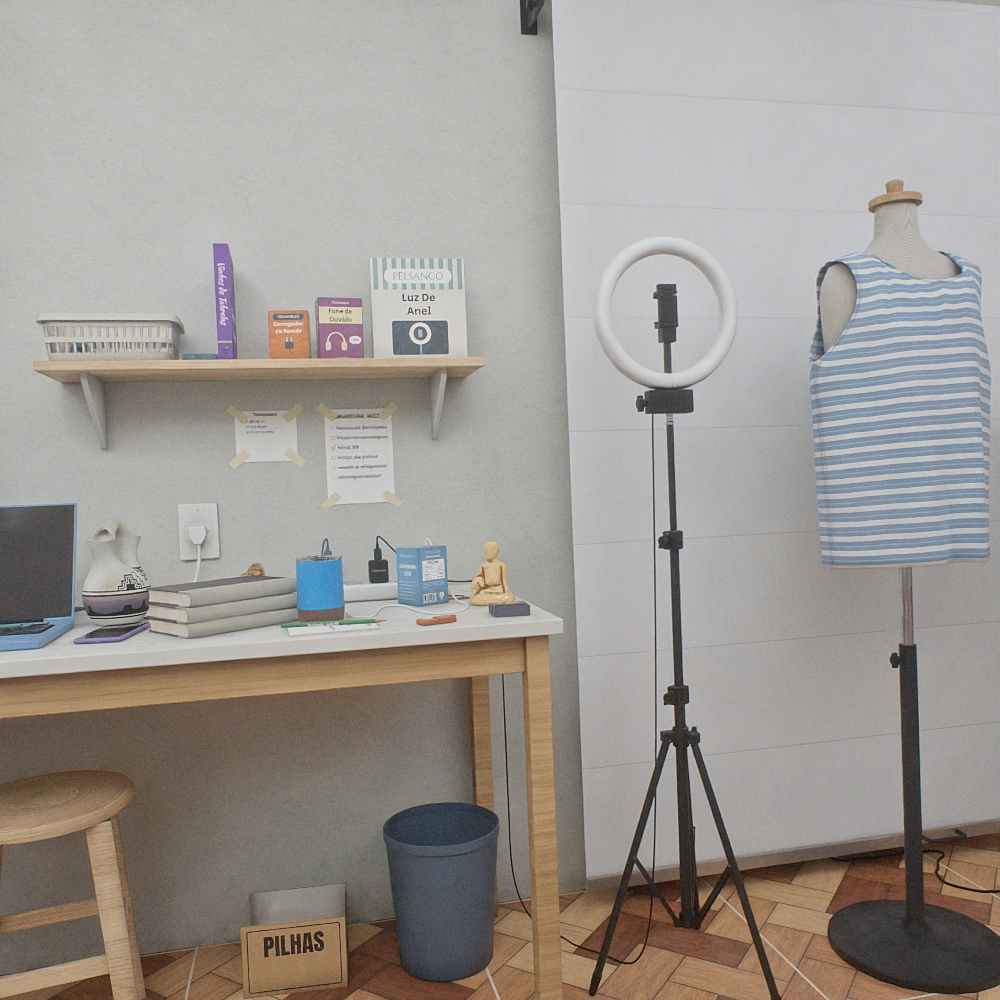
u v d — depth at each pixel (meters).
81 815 1.468
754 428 2.061
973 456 1.657
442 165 2.022
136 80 1.877
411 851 1.734
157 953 1.908
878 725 2.141
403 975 1.785
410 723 2.026
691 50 2.019
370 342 1.992
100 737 1.882
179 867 1.921
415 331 1.884
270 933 1.728
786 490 2.081
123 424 1.882
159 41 1.886
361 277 1.986
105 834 1.500
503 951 1.861
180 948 1.924
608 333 1.650
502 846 2.077
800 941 1.853
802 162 2.081
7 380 1.832
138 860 1.902
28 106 1.832
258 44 1.930
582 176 1.965
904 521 1.664
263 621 1.513
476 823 1.929
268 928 1.728
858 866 2.190
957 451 1.671
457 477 2.040
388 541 2.008
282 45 1.941
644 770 2.010
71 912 1.685
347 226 1.977
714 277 1.703
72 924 1.875
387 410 2.000
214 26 1.909
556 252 2.084
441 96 2.019
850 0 2.108
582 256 1.966
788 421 2.081
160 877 1.912
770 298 2.067
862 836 2.135
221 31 1.913
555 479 2.092
